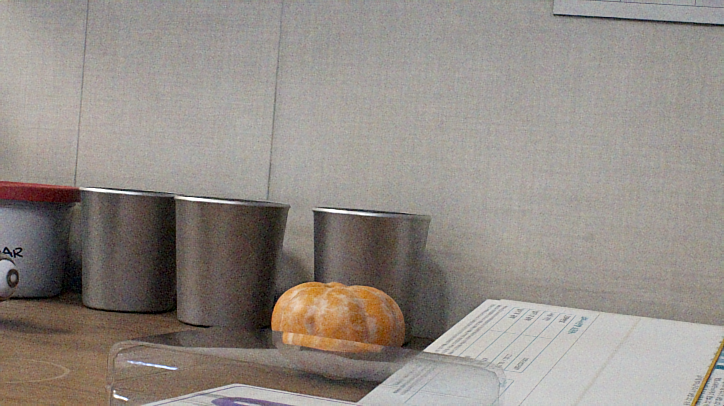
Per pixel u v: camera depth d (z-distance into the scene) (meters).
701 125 0.652
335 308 0.509
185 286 0.671
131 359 0.539
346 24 0.733
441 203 0.708
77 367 0.507
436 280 0.708
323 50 0.738
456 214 0.704
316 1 0.741
